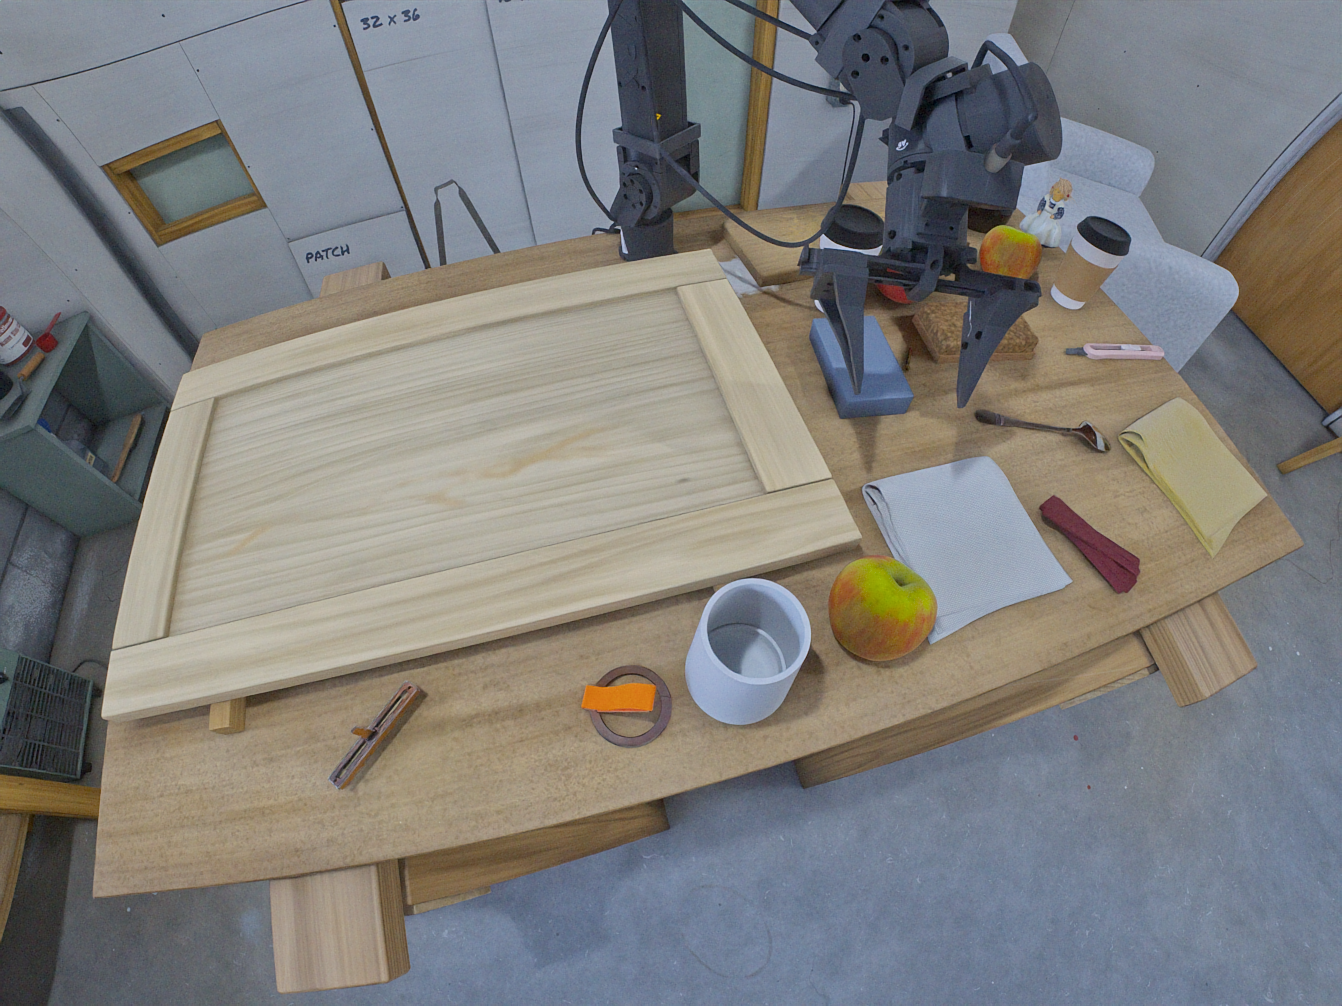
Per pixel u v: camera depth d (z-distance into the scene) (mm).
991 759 1027
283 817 341
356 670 371
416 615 376
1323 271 1383
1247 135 1430
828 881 936
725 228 636
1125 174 1347
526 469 444
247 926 891
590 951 890
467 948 891
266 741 367
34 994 797
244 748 365
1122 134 1914
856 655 392
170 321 1551
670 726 371
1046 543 431
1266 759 961
